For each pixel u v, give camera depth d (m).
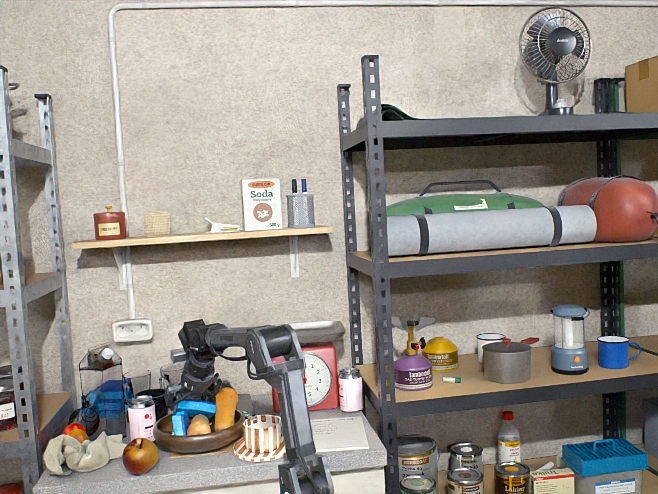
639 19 2.092
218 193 1.913
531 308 2.093
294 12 1.916
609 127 1.639
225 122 1.904
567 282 2.108
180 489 1.405
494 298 2.071
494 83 2.027
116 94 1.833
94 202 1.859
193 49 1.877
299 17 1.919
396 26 1.967
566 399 2.133
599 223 1.742
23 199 1.828
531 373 1.778
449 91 2.005
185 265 1.911
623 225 1.686
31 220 1.835
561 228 1.698
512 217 1.688
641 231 1.684
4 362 1.846
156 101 1.869
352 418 1.680
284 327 1.224
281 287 1.960
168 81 1.871
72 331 1.871
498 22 2.017
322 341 1.769
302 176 1.950
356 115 1.964
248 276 1.942
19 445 1.458
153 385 1.918
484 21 2.009
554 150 2.072
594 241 1.808
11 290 1.435
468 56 2.008
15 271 1.433
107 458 1.465
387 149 1.943
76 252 1.860
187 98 1.883
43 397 1.804
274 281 1.956
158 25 1.857
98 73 1.839
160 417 1.699
